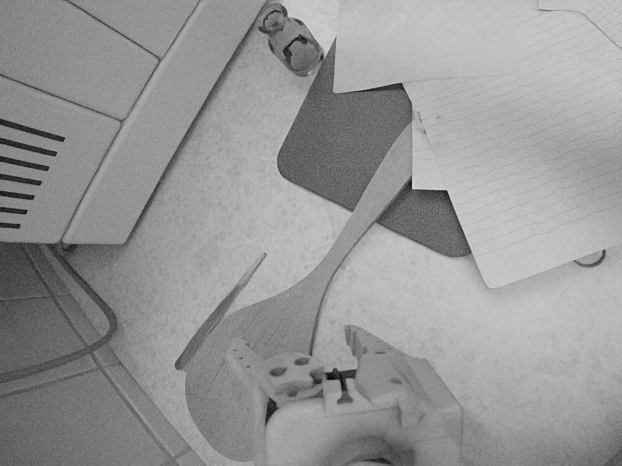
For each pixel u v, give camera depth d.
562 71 0.211
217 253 0.263
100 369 0.252
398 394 0.093
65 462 0.172
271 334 0.227
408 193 0.224
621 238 0.168
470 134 0.213
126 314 0.278
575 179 0.191
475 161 0.209
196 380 0.235
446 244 0.209
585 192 0.186
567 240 0.176
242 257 0.255
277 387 0.096
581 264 0.184
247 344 0.153
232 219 0.266
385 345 0.151
